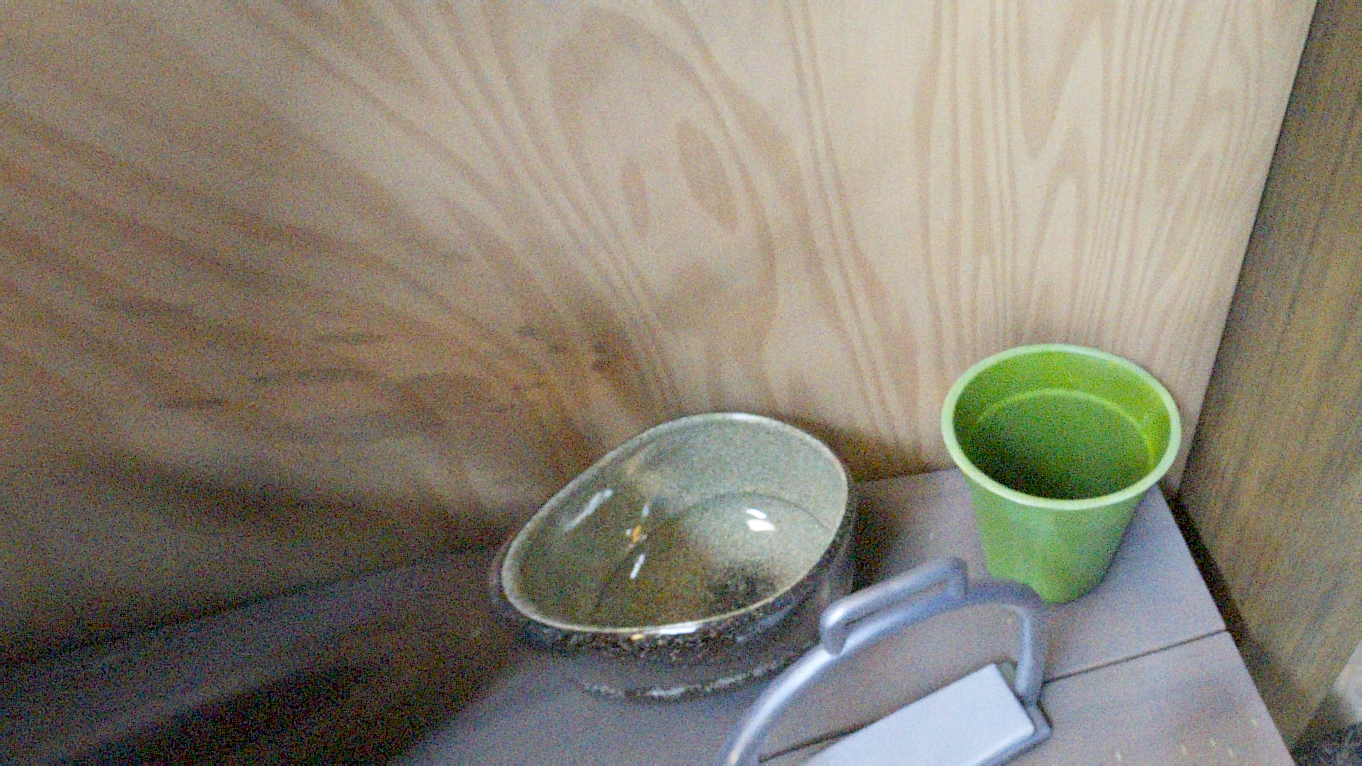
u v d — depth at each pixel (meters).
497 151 0.277
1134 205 0.405
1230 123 0.398
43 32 0.255
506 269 0.301
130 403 0.306
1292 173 0.412
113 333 0.294
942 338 0.407
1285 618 0.523
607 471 0.319
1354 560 0.510
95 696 0.337
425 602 0.351
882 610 0.245
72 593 0.341
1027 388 0.409
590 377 0.338
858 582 0.386
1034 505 0.315
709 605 0.342
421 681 0.329
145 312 0.291
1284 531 0.453
